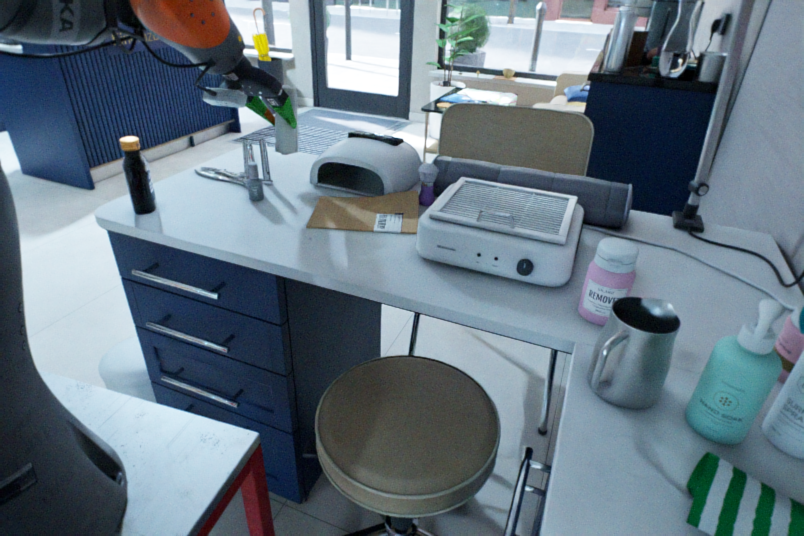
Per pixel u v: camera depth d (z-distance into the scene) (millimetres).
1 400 383
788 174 1023
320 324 1082
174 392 1184
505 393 1652
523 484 606
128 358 1326
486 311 734
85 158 2882
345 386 992
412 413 927
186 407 1195
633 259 665
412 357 1090
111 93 2979
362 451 858
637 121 1785
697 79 1682
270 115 1088
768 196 1106
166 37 822
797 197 953
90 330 1856
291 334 973
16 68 2724
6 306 369
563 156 1515
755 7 1628
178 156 3541
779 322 736
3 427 388
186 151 3640
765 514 443
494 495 1327
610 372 568
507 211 854
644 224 1015
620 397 572
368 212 1008
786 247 948
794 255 906
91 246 2395
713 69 1641
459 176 1065
